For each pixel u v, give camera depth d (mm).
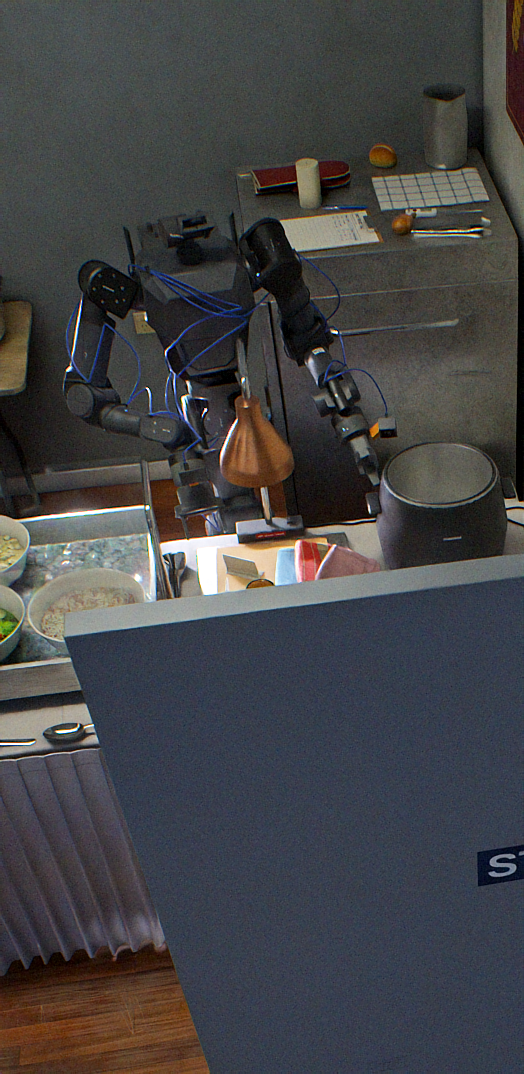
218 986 1725
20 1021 3372
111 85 3937
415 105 4141
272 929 1656
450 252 3763
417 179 4020
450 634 1343
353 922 1679
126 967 3483
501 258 3805
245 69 3972
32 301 4381
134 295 3154
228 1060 1866
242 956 1686
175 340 3223
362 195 3963
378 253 3725
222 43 3908
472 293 3869
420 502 3126
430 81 4095
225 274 3159
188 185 4195
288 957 1708
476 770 1508
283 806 1487
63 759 2991
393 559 3281
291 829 1519
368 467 3382
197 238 3228
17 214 4164
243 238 3252
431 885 1654
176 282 3134
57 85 3910
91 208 4192
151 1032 3349
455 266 3797
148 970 3476
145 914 3432
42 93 3919
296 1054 1891
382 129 4176
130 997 3420
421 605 1306
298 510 4373
